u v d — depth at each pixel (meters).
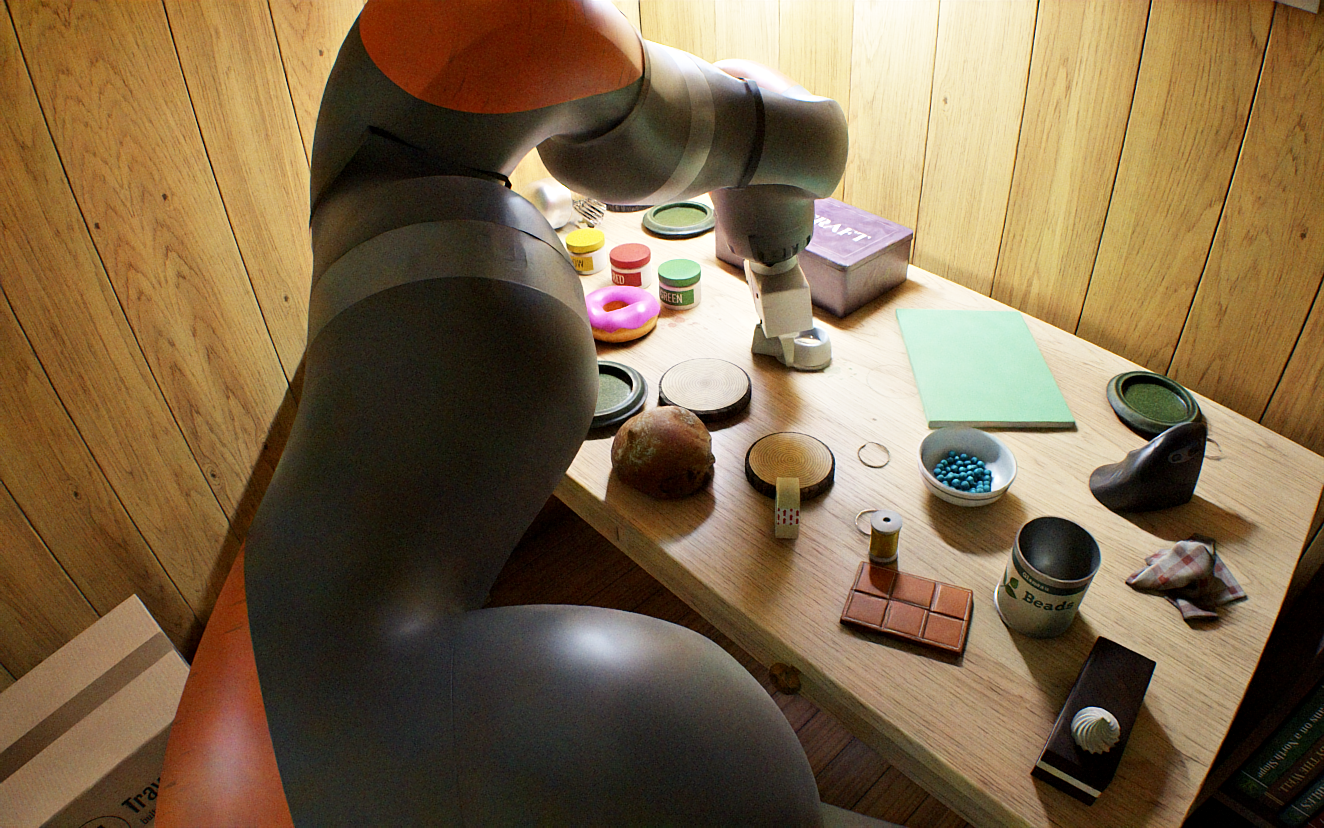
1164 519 0.700
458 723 0.211
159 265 0.955
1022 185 0.946
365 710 0.213
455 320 0.298
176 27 0.830
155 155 0.887
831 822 0.598
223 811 0.201
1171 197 0.799
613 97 0.481
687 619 1.547
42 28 0.715
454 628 0.252
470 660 0.232
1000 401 0.842
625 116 0.506
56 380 0.911
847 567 0.690
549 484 0.348
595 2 0.434
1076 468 0.766
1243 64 0.664
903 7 0.944
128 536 1.079
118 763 0.818
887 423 0.839
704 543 0.722
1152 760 0.512
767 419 0.855
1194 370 0.870
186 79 0.870
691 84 0.576
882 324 0.990
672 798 0.207
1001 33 0.863
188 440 1.094
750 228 0.789
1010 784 0.516
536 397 0.312
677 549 0.719
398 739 0.206
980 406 0.837
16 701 0.877
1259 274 0.754
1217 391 0.855
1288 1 0.591
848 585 0.674
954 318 0.976
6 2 0.675
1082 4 0.768
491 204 0.339
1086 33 0.783
